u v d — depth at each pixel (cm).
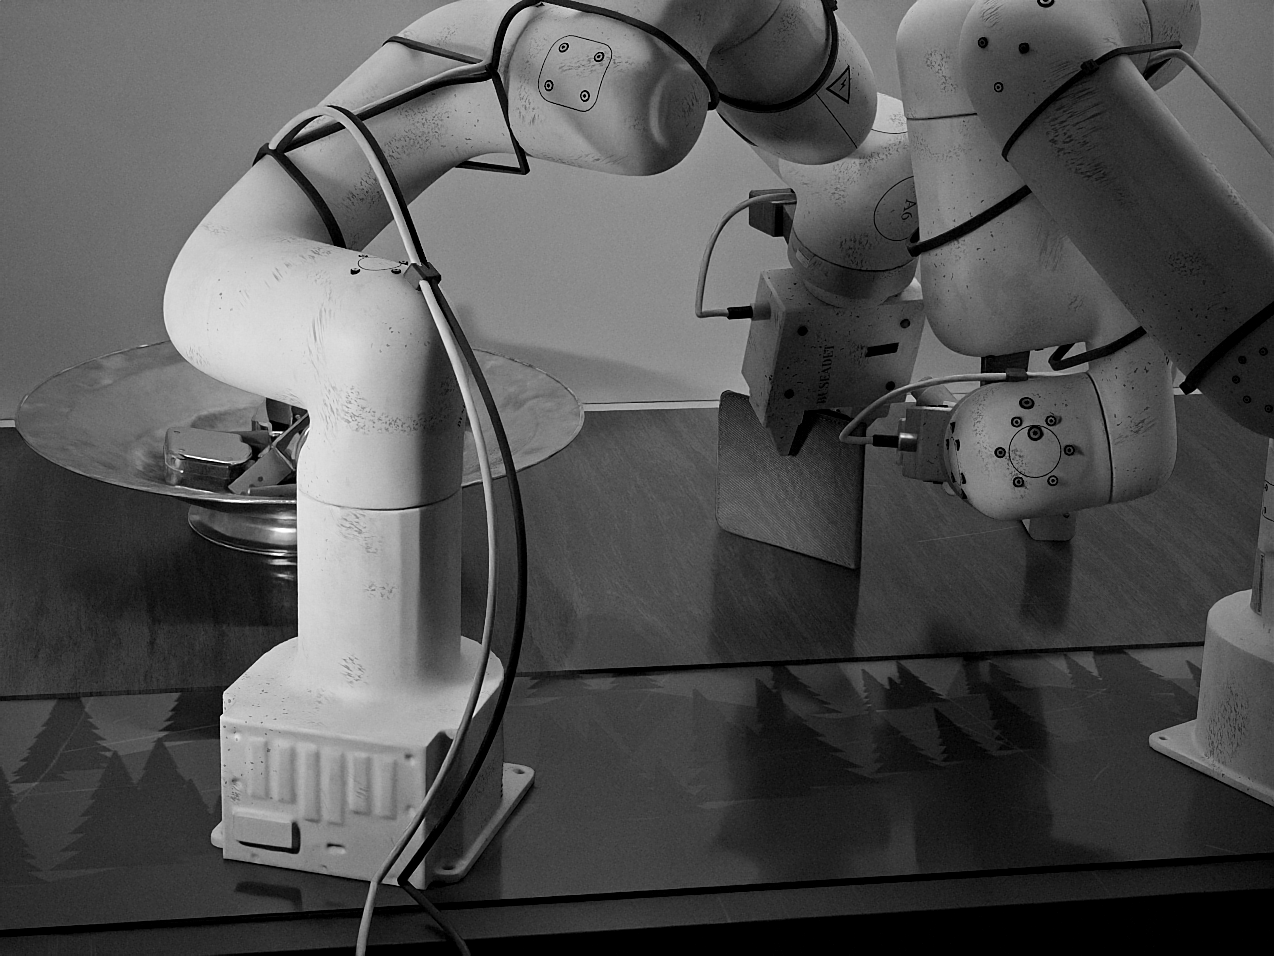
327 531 130.2
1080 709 153.1
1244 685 142.5
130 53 189.2
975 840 137.2
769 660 157.6
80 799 138.5
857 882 133.1
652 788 141.8
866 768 144.9
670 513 180.7
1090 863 135.2
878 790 142.4
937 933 131.7
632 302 201.8
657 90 136.6
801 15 144.5
